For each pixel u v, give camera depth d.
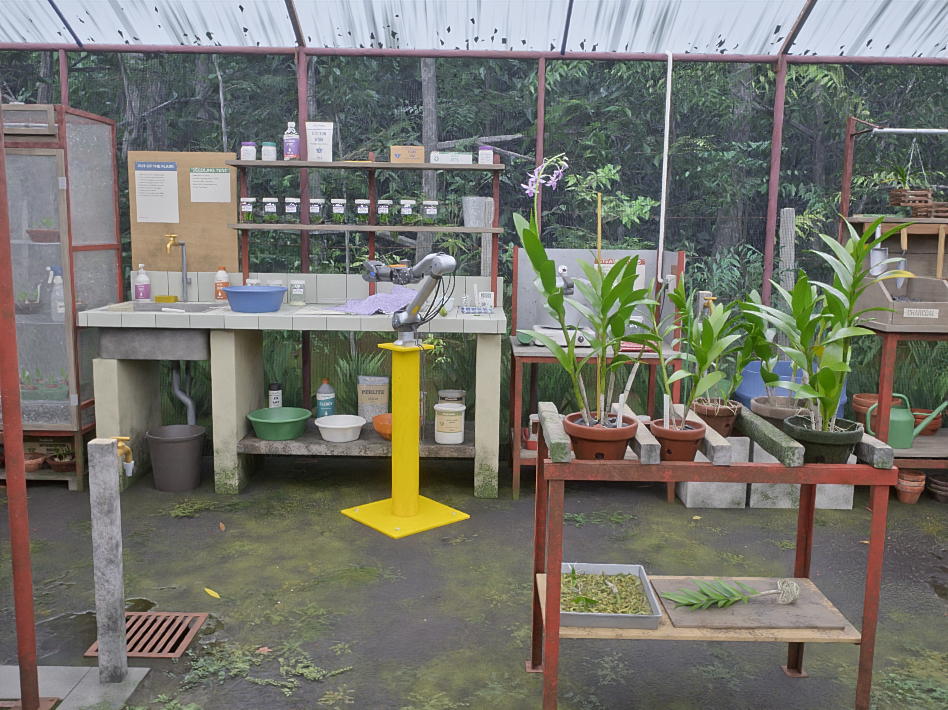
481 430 3.872
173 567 3.084
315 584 2.959
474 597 2.875
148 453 4.229
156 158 4.206
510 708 2.218
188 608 2.761
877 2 3.879
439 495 3.954
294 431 3.945
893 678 2.400
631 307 1.987
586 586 2.242
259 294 3.793
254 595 2.864
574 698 2.270
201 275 4.289
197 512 3.671
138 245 4.270
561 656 2.492
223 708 2.197
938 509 3.873
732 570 3.140
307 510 3.717
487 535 3.451
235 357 3.839
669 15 3.985
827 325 2.153
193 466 3.959
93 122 4.177
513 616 2.741
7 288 2.007
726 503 3.836
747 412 2.239
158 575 3.013
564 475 1.917
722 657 2.495
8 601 2.790
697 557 3.254
